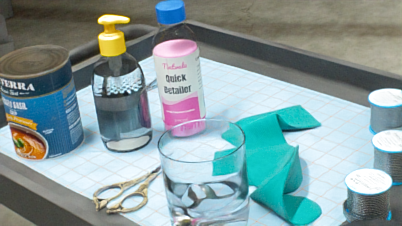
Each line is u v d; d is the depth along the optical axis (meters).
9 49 3.523
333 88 1.110
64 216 0.875
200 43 1.289
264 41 1.197
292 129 1.018
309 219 0.849
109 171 0.982
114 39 0.966
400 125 0.978
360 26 3.444
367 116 1.032
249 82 1.152
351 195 0.829
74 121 1.024
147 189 0.938
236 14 3.715
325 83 1.126
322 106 1.067
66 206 0.871
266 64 1.199
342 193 0.890
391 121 0.973
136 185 0.948
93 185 0.958
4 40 3.512
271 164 0.944
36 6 4.100
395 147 0.881
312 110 1.061
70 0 4.125
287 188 0.889
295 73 1.163
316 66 1.138
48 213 0.899
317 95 1.096
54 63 0.998
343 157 0.953
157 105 1.120
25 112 0.991
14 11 4.070
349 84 1.107
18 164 1.022
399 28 3.382
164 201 0.913
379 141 0.895
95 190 0.948
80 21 3.849
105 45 0.969
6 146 1.064
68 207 0.869
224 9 3.786
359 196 0.821
